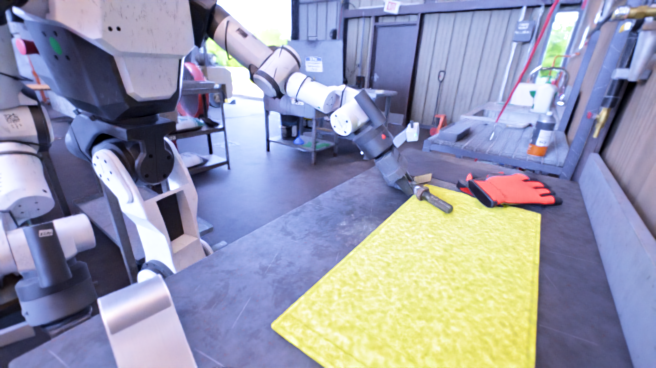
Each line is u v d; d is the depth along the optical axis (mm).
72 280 461
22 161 505
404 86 6162
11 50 483
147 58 592
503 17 4889
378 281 446
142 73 592
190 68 5291
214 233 2125
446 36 5479
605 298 439
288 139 4005
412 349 341
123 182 664
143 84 601
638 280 383
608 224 549
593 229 626
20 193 471
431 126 6140
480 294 429
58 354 321
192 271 456
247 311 387
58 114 5951
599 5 2365
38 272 421
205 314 380
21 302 436
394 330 364
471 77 5435
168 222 793
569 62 3798
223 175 3198
